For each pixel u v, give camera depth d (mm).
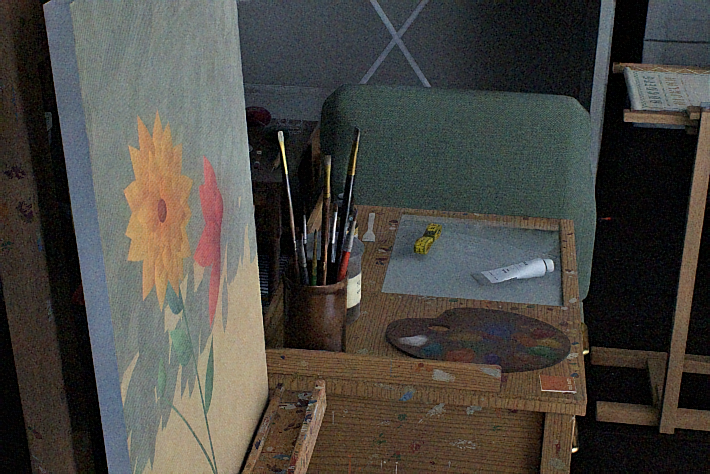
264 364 1541
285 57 5241
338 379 1659
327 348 1679
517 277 1951
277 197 2970
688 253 2909
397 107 2725
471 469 1713
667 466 2957
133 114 1032
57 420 1038
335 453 1732
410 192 2801
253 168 3024
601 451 3009
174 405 1155
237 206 1395
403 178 2786
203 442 1257
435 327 1807
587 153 2742
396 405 1691
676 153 5119
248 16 5196
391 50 5170
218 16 1307
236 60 1387
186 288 1192
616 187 4728
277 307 1785
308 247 1771
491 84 5169
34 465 1057
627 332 3601
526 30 5067
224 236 1337
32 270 988
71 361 1041
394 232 2138
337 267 1694
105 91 964
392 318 1831
